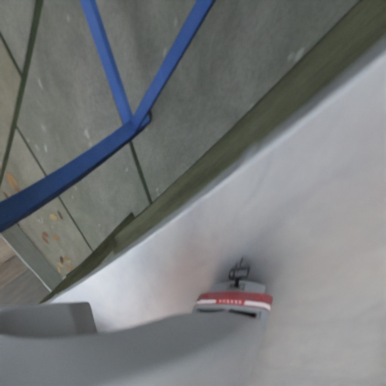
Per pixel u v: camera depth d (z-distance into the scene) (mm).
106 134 774
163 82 557
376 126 72
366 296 102
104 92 712
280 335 132
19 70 792
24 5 692
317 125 75
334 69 431
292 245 97
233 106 617
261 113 483
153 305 159
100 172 861
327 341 124
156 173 778
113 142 575
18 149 968
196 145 689
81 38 671
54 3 660
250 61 570
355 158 76
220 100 620
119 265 145
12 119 900
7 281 1253
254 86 587
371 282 97
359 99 70
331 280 101
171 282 136
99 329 229
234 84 597
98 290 177
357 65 73
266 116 483
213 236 106
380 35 405
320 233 91
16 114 884
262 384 177
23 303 1311
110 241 812
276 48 550
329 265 97
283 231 94
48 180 445
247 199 91
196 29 499
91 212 997
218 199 95
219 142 530
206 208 99
